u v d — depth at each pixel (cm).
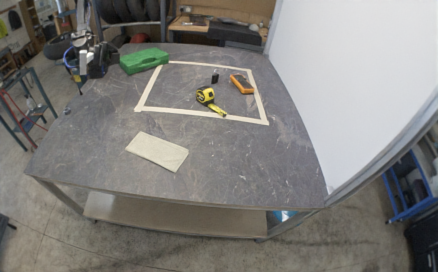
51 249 104.8
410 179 134.1
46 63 304.3
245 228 103.7
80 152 65.9
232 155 68.2
